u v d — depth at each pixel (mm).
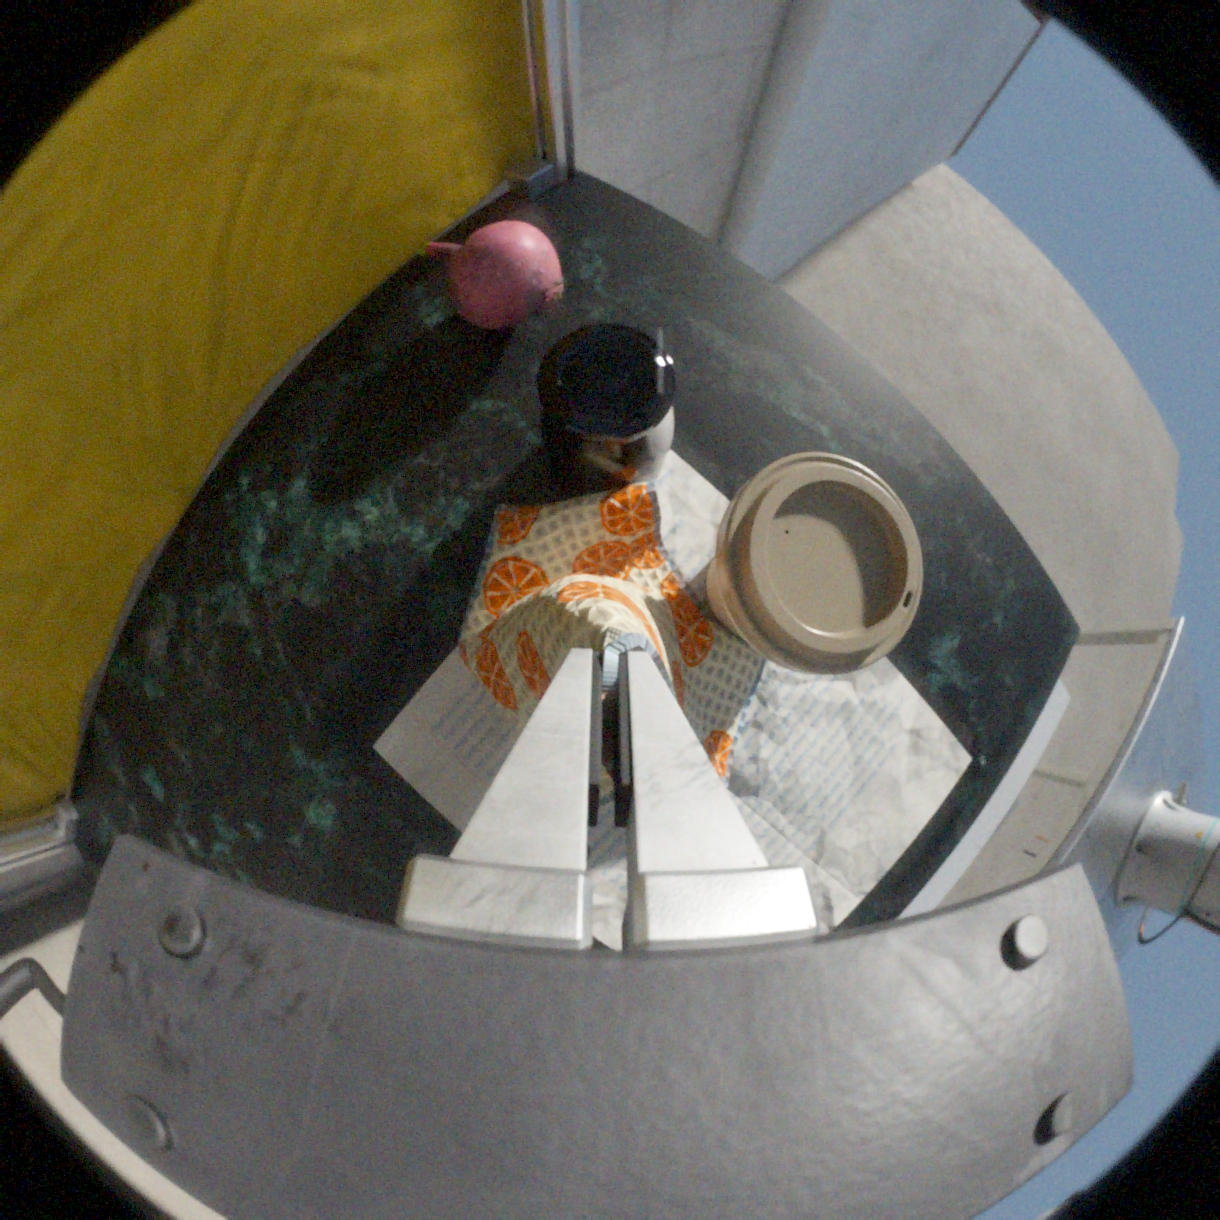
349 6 65
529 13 131
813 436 305
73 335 113
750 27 254
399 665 292
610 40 225
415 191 251
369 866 285
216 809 283
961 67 390
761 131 492
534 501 299
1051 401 1136
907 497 304
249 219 169
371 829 286
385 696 291
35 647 191
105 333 137
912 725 296
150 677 286
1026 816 1065
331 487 297
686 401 304
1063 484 1119
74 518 190
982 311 1145
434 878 56
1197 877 175
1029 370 1139
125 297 134
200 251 159
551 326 305
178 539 292
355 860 285
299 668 290
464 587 295
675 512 300
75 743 275
